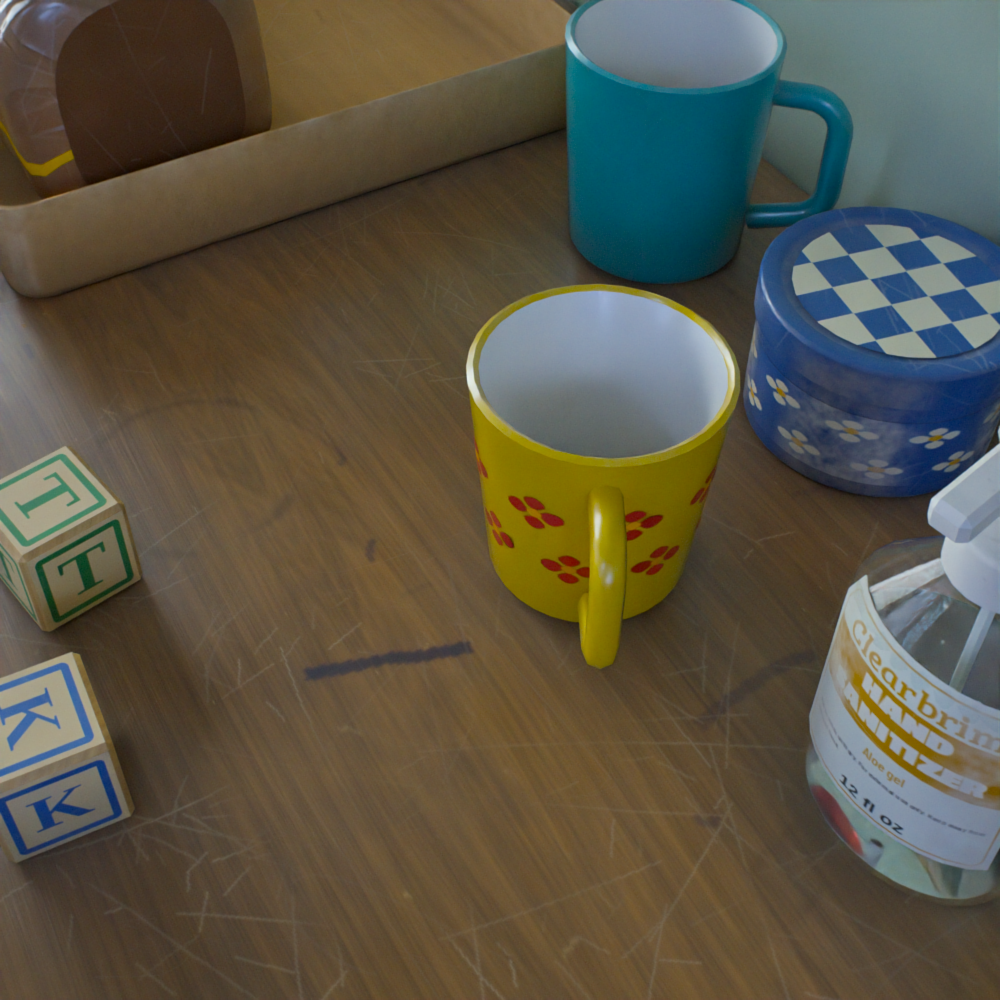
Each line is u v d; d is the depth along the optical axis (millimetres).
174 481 527
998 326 498
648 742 448
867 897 411
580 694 461
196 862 417
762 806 432
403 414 554
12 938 399
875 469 512
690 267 604
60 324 591
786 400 516
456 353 580
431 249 630
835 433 507
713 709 457
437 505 520
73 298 604
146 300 603
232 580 494
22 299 603
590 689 462
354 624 480
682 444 416
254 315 596
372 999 388
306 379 568
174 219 608
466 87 647
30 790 395
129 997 388
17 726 403
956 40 550
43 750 397
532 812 430
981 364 482
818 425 510
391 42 755
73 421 550
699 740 449
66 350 580
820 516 518
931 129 580
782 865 418
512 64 653
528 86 666
